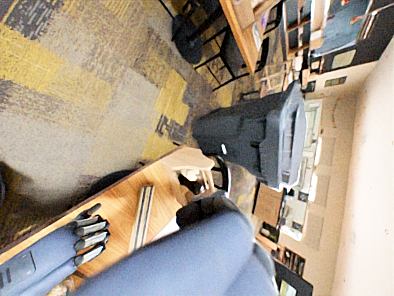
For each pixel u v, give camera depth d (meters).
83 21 0.695
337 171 5.263
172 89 1.216
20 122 0.584
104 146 0.861
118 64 0.855
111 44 0.809
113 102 0.865
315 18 3.341
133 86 0.948
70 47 0.673
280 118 0.619
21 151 0.598
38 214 0.666
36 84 0.605
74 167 0.757
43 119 0.638
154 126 1.126
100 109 0.816
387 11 2.954
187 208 0.082
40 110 0.626
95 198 0.316
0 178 0.513
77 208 0.292
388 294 2.119
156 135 1.154
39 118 0.627
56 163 0.696
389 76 3.296
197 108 1.523
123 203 0.370
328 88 5.729
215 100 1.784
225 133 1.049
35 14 0.569
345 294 3.482
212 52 1.591
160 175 0.458
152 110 1.091
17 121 0.577
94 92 0.780
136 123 1.003
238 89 2.283
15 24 0.533
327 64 4.700
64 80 0.675
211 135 1.195
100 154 0.849
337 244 4.652
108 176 0.886
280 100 0.747
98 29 0.749
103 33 0.770
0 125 0.543
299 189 4.049
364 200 3.527
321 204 5.288
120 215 0.368
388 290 2.138
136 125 1.006
